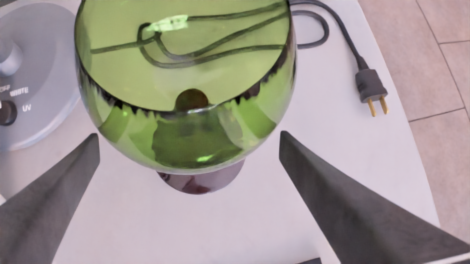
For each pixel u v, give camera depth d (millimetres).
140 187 310
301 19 373
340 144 335
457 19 1335
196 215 307
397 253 81
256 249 302
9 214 89
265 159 326
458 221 1081
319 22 373
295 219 312
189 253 297
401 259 79
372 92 334
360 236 98
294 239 307
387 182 328
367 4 1302
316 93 349
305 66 356
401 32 1278
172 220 304
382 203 107
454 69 1254
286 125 337
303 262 299
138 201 306
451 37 1300
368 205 106
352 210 105
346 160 331
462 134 1176
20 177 302
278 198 316
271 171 323
